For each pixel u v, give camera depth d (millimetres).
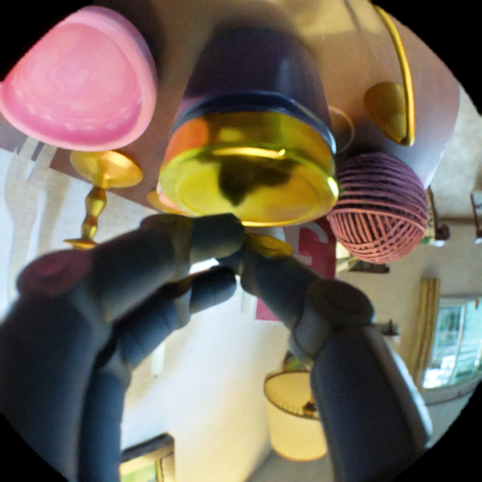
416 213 93
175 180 65
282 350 1105
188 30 62
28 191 126
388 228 103
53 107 90
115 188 264
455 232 1419
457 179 863
